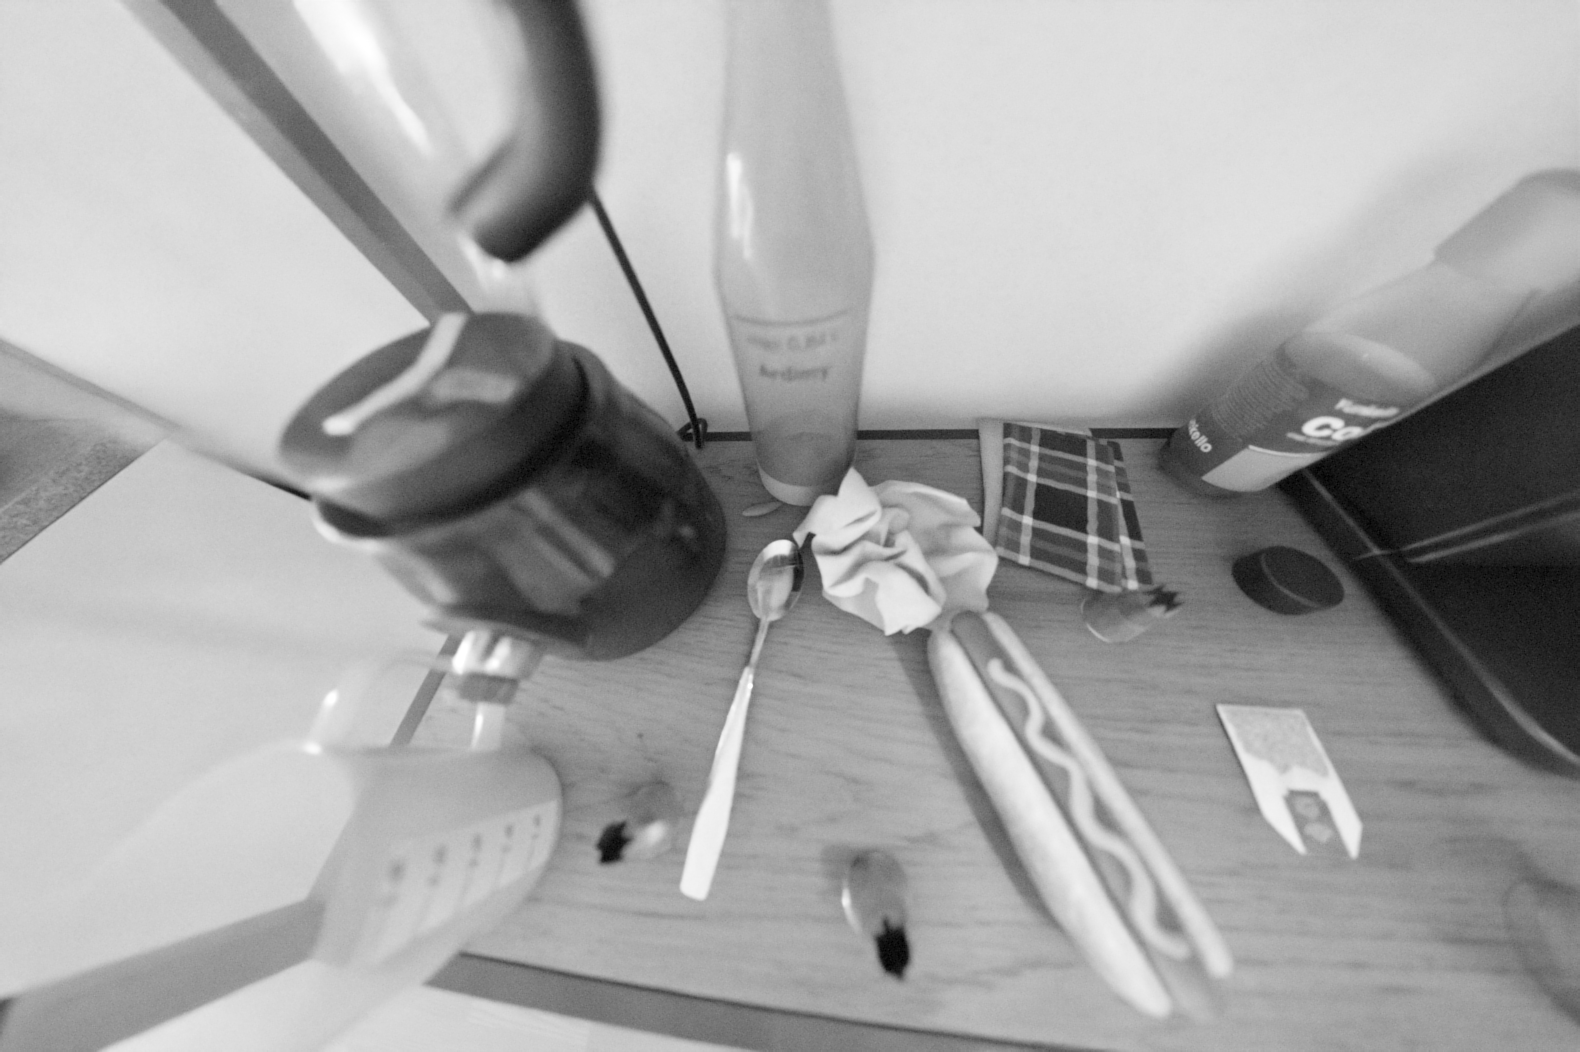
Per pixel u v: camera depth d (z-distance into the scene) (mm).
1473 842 151
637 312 263
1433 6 127
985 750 161
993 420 322
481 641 151
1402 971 134
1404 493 203
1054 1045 135
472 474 116
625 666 229
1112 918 124
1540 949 132
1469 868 147
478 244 81
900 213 201
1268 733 177
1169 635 212
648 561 172
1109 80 152
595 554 149
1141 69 149
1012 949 149
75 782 350
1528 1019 123
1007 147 174
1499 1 124
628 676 225
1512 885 143
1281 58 142
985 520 260
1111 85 154
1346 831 157
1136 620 192
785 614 239
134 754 385
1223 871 156
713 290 245
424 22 149
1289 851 157
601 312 264
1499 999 127
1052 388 297
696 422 279
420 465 106
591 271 239
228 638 456
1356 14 131
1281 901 149
